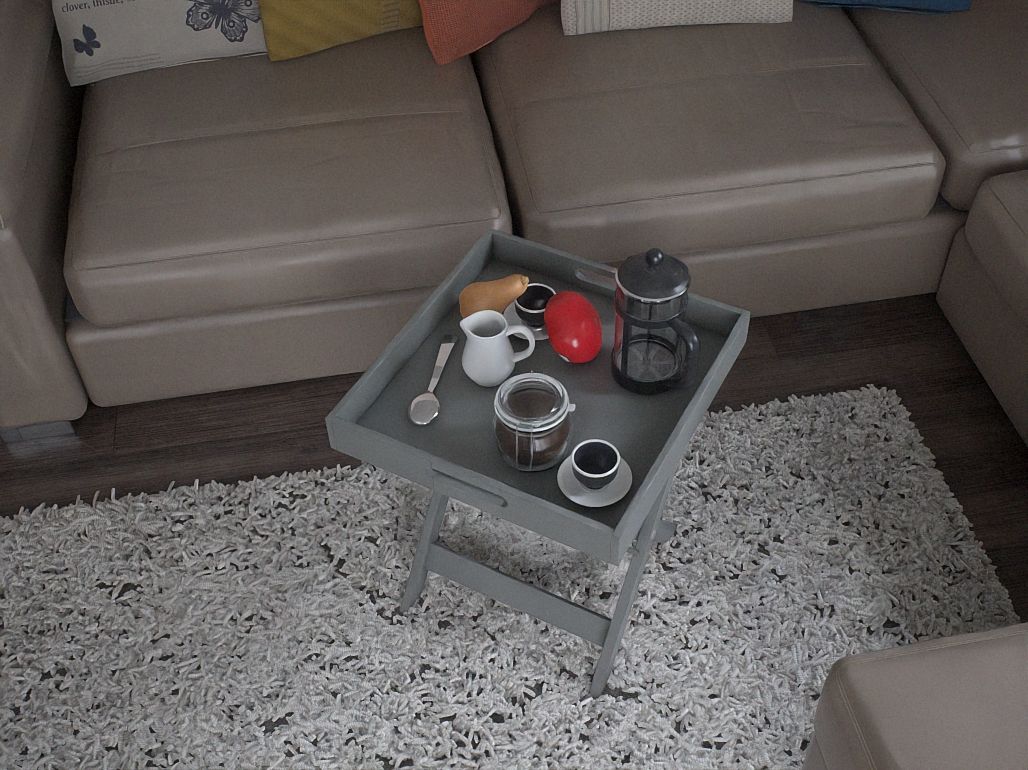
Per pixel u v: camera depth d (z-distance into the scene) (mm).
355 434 1566
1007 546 2018
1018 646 1410
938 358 2333
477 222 2031
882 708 1363
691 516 2049
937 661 1401
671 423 1627
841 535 2017
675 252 2142
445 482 1542
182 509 2080
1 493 2143
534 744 1754
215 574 1986
